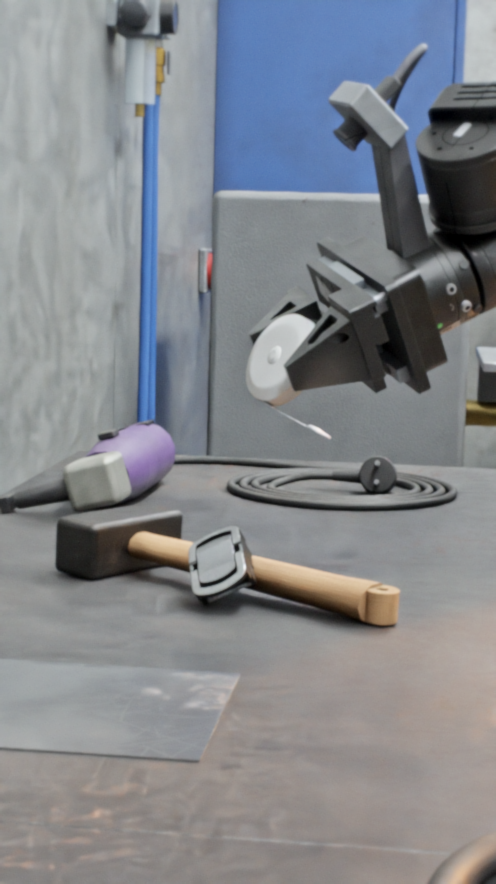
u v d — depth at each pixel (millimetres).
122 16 1837
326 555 1229
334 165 2788
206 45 2669
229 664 901
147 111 1952
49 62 1598
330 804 679
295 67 2775
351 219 2094
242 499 1490
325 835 643
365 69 2760
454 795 694
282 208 2103
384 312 854
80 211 1766
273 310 920
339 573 1162
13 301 1497
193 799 680
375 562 1207
